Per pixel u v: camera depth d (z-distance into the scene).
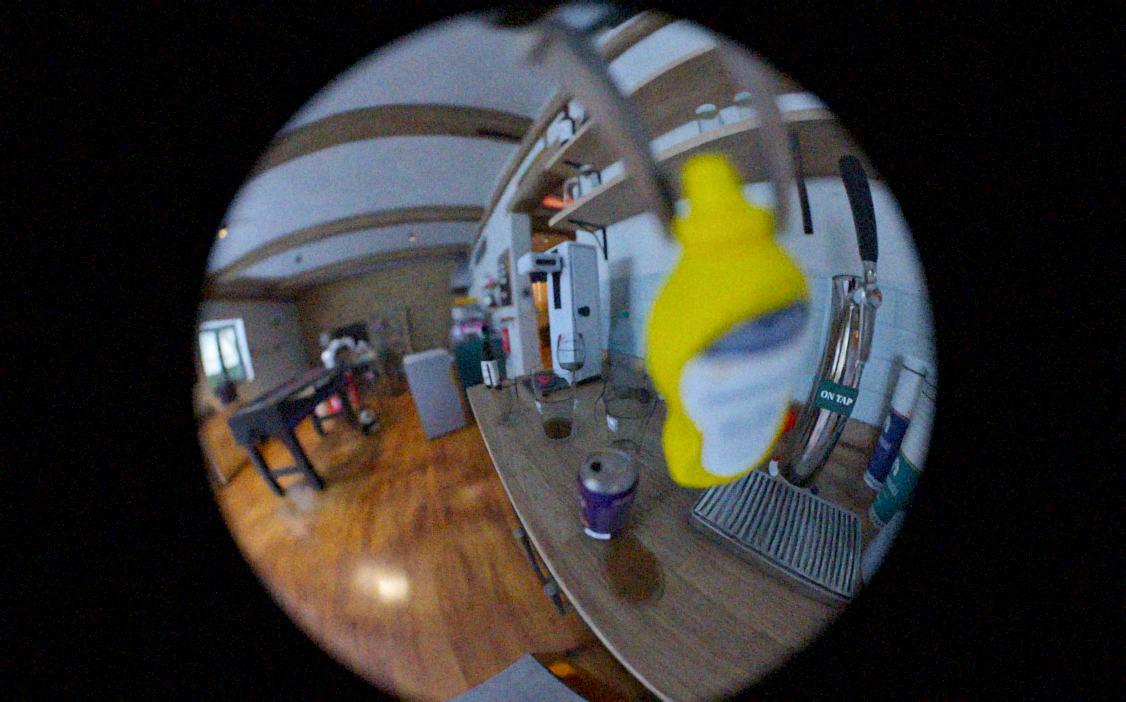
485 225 2.303
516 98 0.655
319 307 2.927
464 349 2.152
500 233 1.877
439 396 1.830
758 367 0.063
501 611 0.518
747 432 0.084
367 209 1.391
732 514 0.172
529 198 1.340
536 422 0.485
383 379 3.983
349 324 3.521
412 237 2.487
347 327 3.421
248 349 1.058
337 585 0.336
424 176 1.278
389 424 2.069
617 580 0.149
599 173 0.658
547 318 6.574
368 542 0.681
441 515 1.013
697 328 0.062
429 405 1.769
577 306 0.604
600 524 0.182
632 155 0.053
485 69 0.369
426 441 1.792
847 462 0.158
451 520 0.989
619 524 0.183
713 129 0.172
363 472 1.240
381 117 0.389
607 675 0.236
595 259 0.604
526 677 0.080
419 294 4.395
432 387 1.768
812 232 0.203
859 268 0.135
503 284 2.030
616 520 0.178
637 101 0.262
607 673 0.245
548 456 0.366
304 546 0.409
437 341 4.943
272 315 1.674
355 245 2.062
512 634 0.418
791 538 0.107
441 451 1.657
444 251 3.396
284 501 0.595
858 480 0.113
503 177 1.384
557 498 0.272
